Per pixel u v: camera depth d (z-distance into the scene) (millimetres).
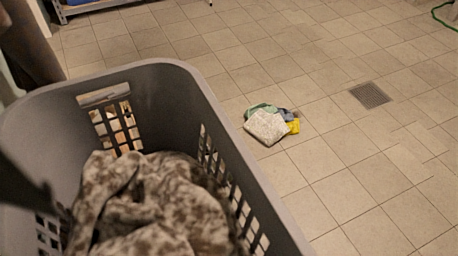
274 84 1752
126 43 1966
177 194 593
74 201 592
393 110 1646
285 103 1658
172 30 2070
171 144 856
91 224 559
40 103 648
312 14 2246
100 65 1822
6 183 208
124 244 523
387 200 1306
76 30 2046
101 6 2109
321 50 1969
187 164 664
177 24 2117
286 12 2254
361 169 1402
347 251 1165
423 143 1507
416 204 1297
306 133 1529
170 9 2241
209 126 661
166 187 614
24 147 623
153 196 597
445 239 1203
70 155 742
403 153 1466
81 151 759
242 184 576
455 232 1222
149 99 764
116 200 570
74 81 665
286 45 1993
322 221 1239
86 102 904
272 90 1720
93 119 879
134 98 745
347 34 2093
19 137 615
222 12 2231
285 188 1331
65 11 2028
